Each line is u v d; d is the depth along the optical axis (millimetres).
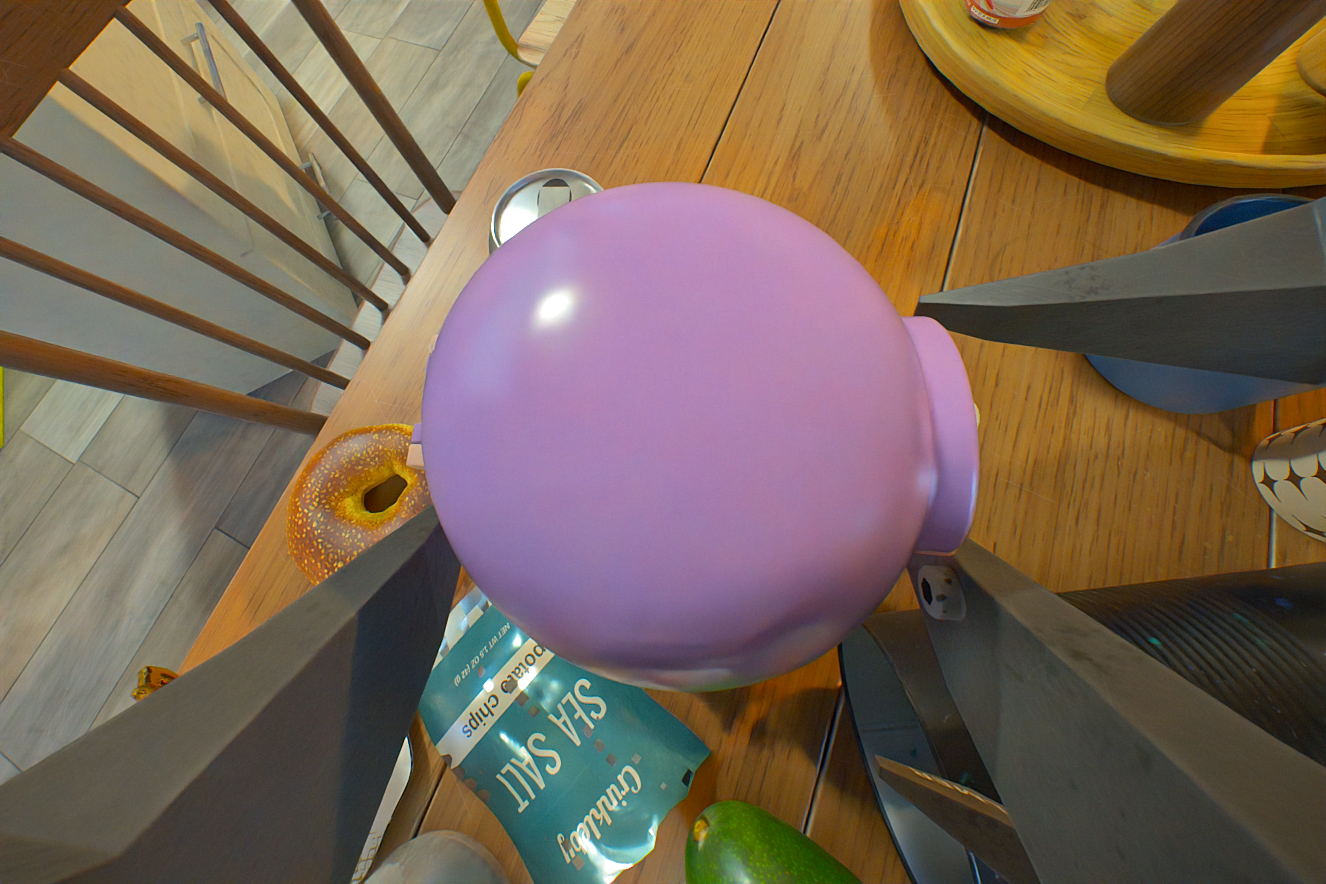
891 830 243
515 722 265
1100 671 54
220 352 1047
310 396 1181
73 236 718
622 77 448
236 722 53
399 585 76
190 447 1174
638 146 420
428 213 773
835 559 52
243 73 1358
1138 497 290
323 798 63
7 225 667
